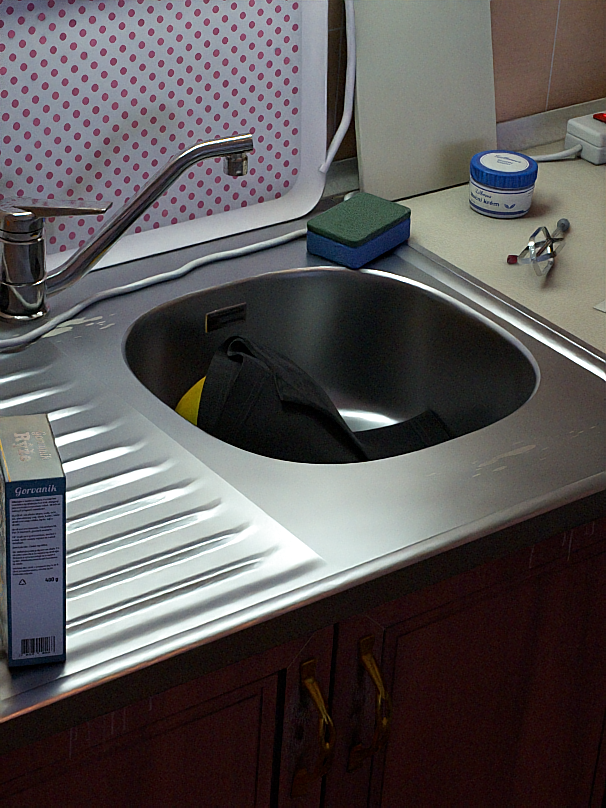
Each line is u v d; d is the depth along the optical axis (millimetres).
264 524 1527
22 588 1321
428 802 1698
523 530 1554
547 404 1716
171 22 1865
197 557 1488
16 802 1388
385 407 1966
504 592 1635
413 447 1910
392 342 1945
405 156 2059
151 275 1890
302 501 1556
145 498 1550
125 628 1403
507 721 1717
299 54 1971
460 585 1581
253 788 1549
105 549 1488
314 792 1583
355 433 1925
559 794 1822
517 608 1653
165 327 1846
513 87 2199
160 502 1551
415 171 2071
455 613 1606
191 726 1467
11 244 1752
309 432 1764
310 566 1480
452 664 1632
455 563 1519
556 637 1707
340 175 2084
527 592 1652
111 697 1350
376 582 1471
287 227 2004
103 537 1503
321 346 1960
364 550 1501
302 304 1936
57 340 1765
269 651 1474
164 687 1379
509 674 1688
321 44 1967
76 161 1855
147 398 1684
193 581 1455
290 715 1522
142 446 1622
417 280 1915
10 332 1776
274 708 1512
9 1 1753
